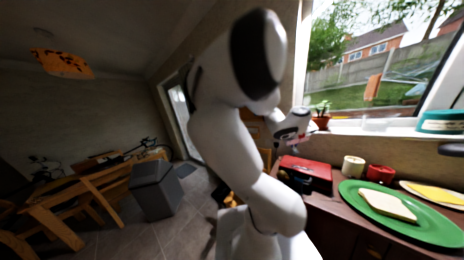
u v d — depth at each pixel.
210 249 1.018
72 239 1.207
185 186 1.897
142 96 2.463
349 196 0.523
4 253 1.409
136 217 1.484
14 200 1.673
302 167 0.656
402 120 0.602
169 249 1.078
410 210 0.457
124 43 1.320
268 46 0.104
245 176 0.181
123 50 1.443
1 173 1.599
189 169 2.411
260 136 1.065
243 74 0.116
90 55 1.480
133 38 1.257
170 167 1.476
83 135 1.899
